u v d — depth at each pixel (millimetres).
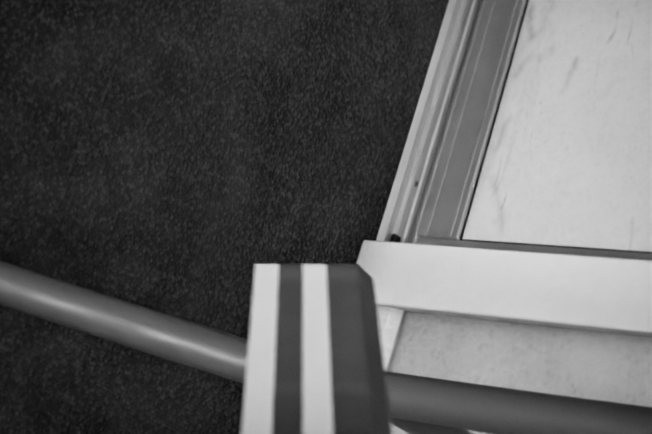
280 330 156
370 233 1404
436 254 1332
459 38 1509
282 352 150
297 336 154
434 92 1476
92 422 1119
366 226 1398
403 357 1326
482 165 1447
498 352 1267
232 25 1226
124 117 1130
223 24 1217
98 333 765
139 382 1159
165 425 1186
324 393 142
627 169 1342
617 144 1361
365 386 143
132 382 1153
